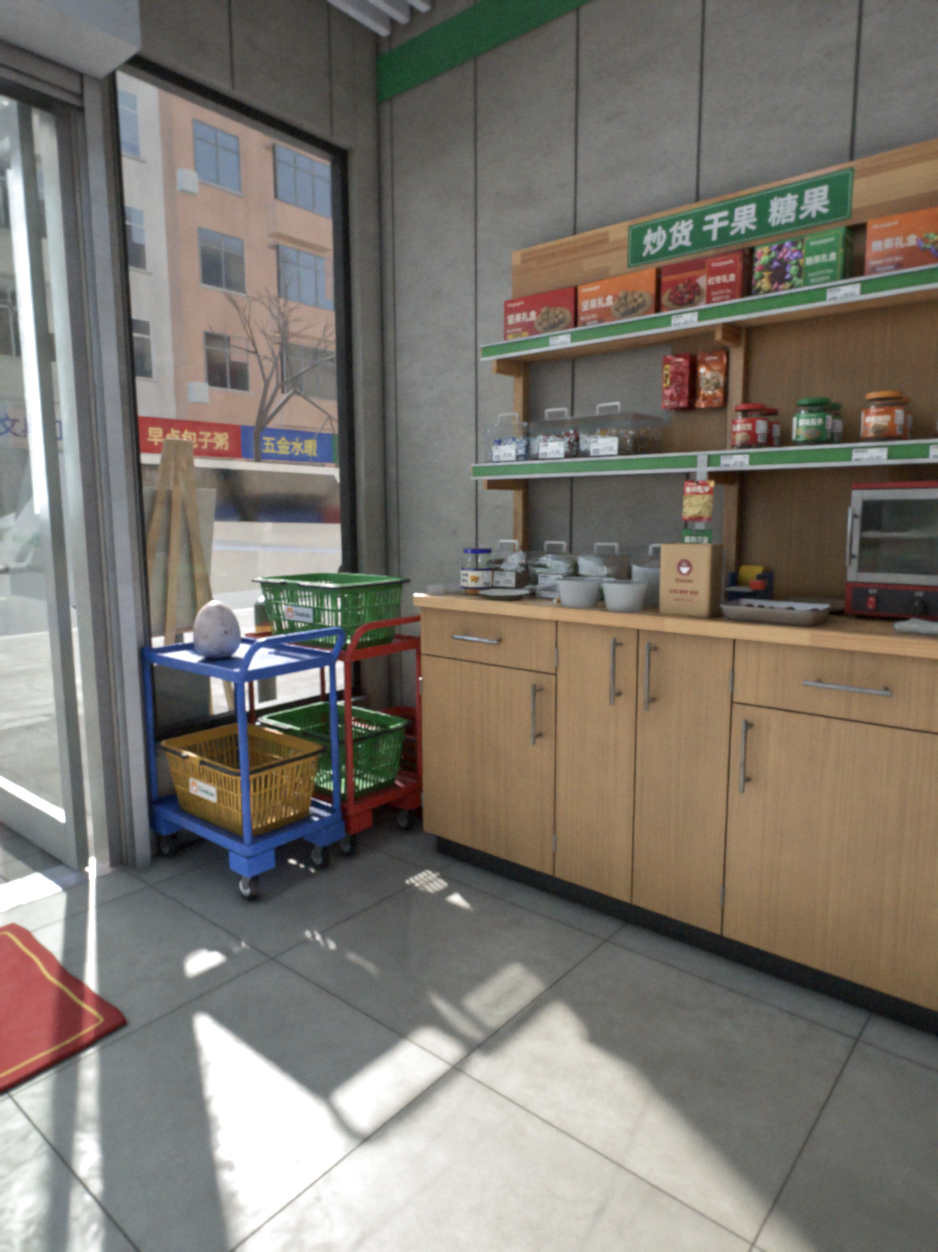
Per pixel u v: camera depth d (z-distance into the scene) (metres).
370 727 2.890
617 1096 1.481
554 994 1.793
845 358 2.014
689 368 2.237
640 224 2.287
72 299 2.214
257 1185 1.289
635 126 2.337
